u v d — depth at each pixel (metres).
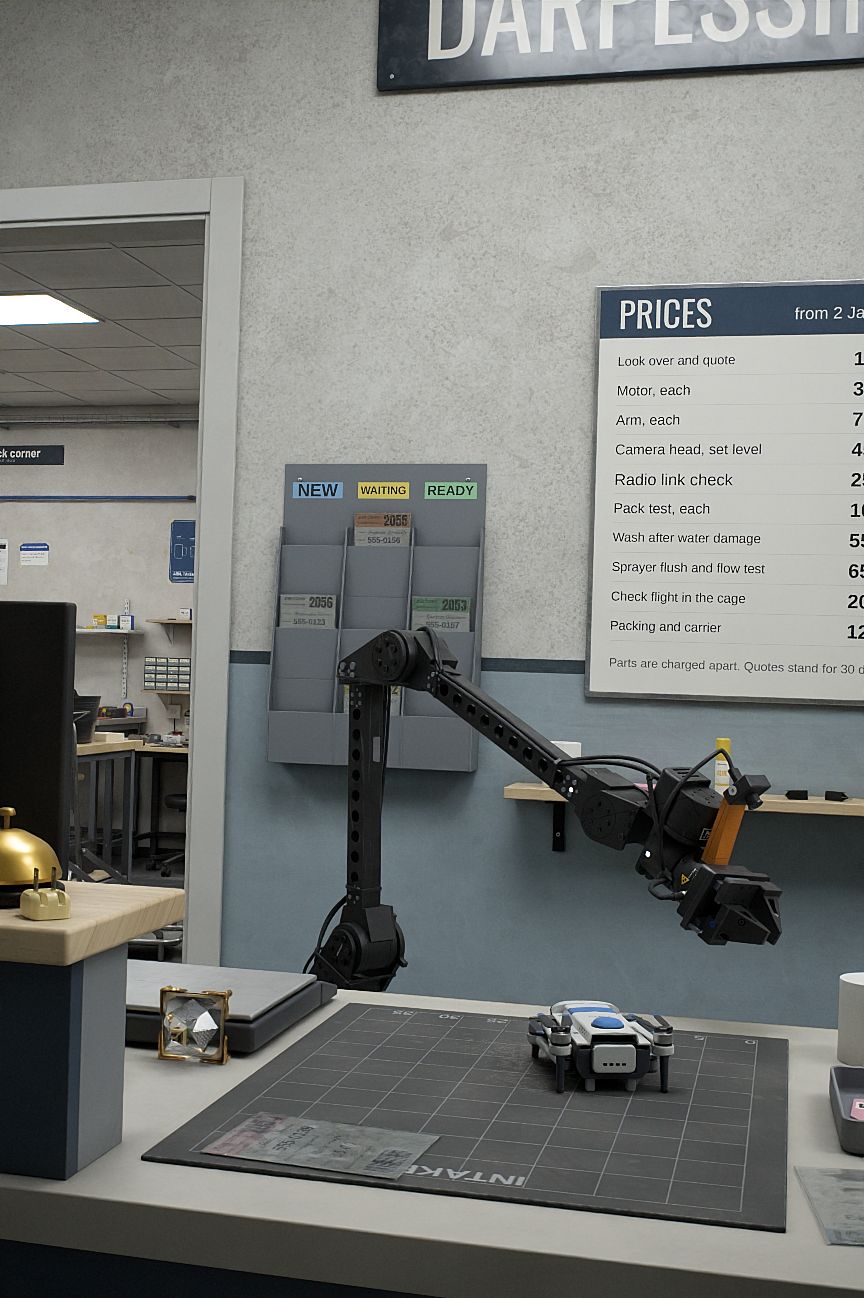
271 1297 1.035
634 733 2.722
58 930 1.015
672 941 2.701
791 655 2.648
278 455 2.887
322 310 2.871
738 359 2.676
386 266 2.843
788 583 2.651
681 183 2.716
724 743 2.614
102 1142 1.117
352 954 1.979
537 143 2.779
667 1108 1.270
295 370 2.882
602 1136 1.189
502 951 2.772
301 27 2.889
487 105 2.802
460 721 2.731
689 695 2.688
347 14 2.868
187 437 9.703
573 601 2.751
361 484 2.843
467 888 2.789
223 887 2.901
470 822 2.790
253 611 2.894
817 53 2.643
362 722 2.013
